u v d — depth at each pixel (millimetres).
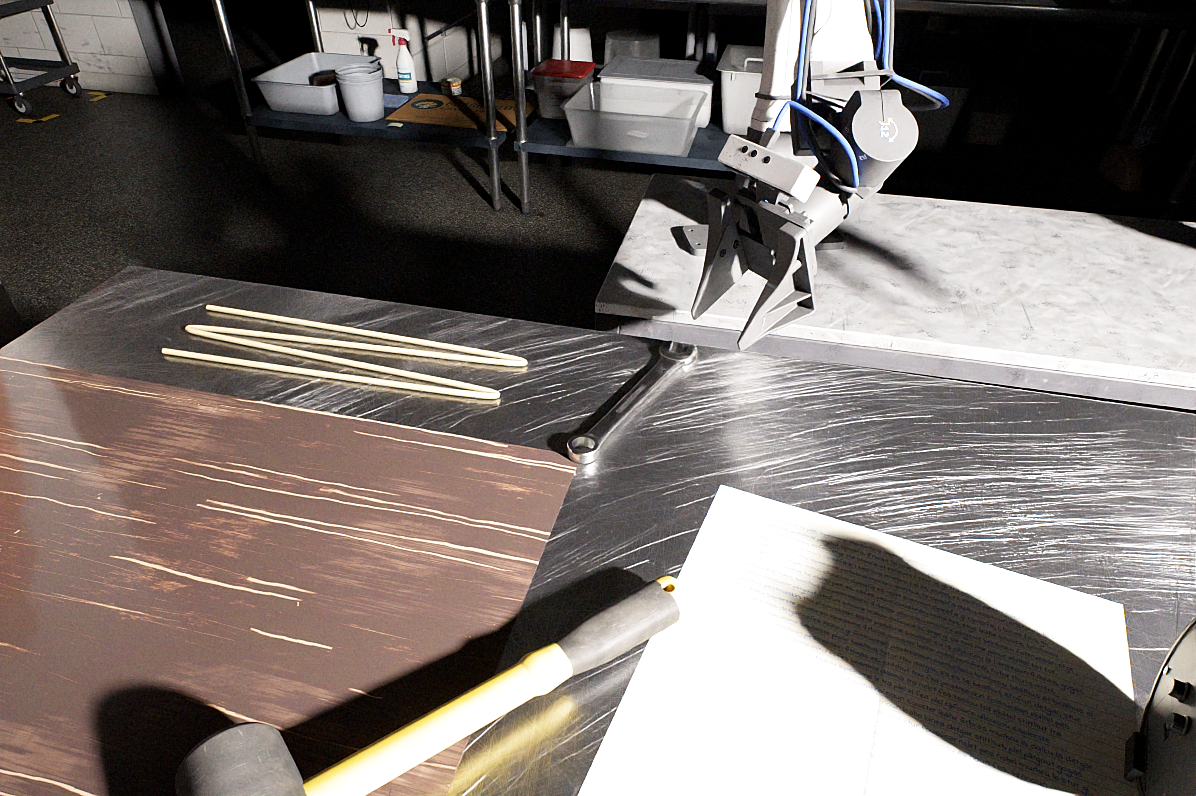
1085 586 563
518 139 3025
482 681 498
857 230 1031
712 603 549
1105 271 943
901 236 1017
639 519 613
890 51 715
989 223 1051
